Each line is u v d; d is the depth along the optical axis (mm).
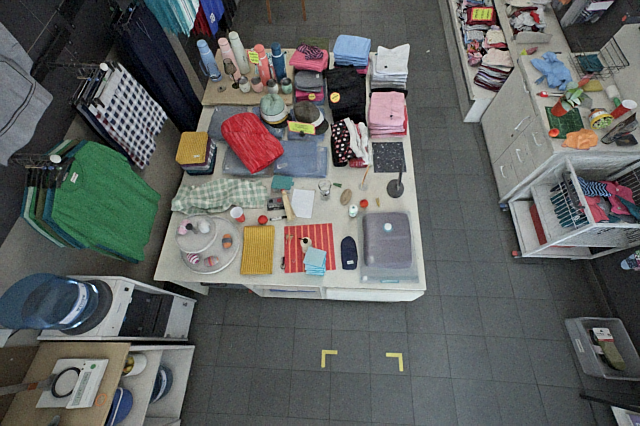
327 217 1892
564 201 2087
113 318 1495
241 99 2319
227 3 3049
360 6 4086
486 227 2607
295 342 2252
